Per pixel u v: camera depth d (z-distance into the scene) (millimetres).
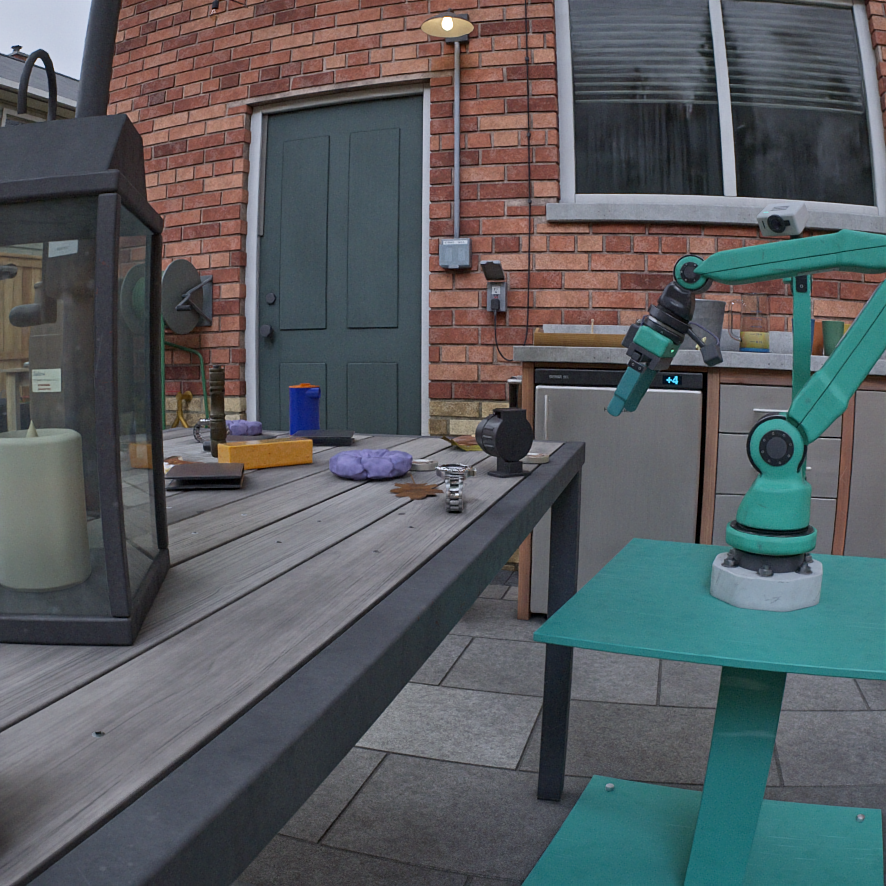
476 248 3094
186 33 3350
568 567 1408
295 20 3184
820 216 2658
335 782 1550
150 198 3505
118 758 285
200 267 3463
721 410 2340
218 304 3458
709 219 2789
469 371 3166
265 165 3396
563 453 1258
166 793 263
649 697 1964
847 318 2714
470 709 1926
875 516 2229
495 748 1715
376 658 417
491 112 2999
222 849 257
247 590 530
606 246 2947
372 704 411
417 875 1228
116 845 224
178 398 3478
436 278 3156
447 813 1438
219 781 277
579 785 1536
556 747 1458
